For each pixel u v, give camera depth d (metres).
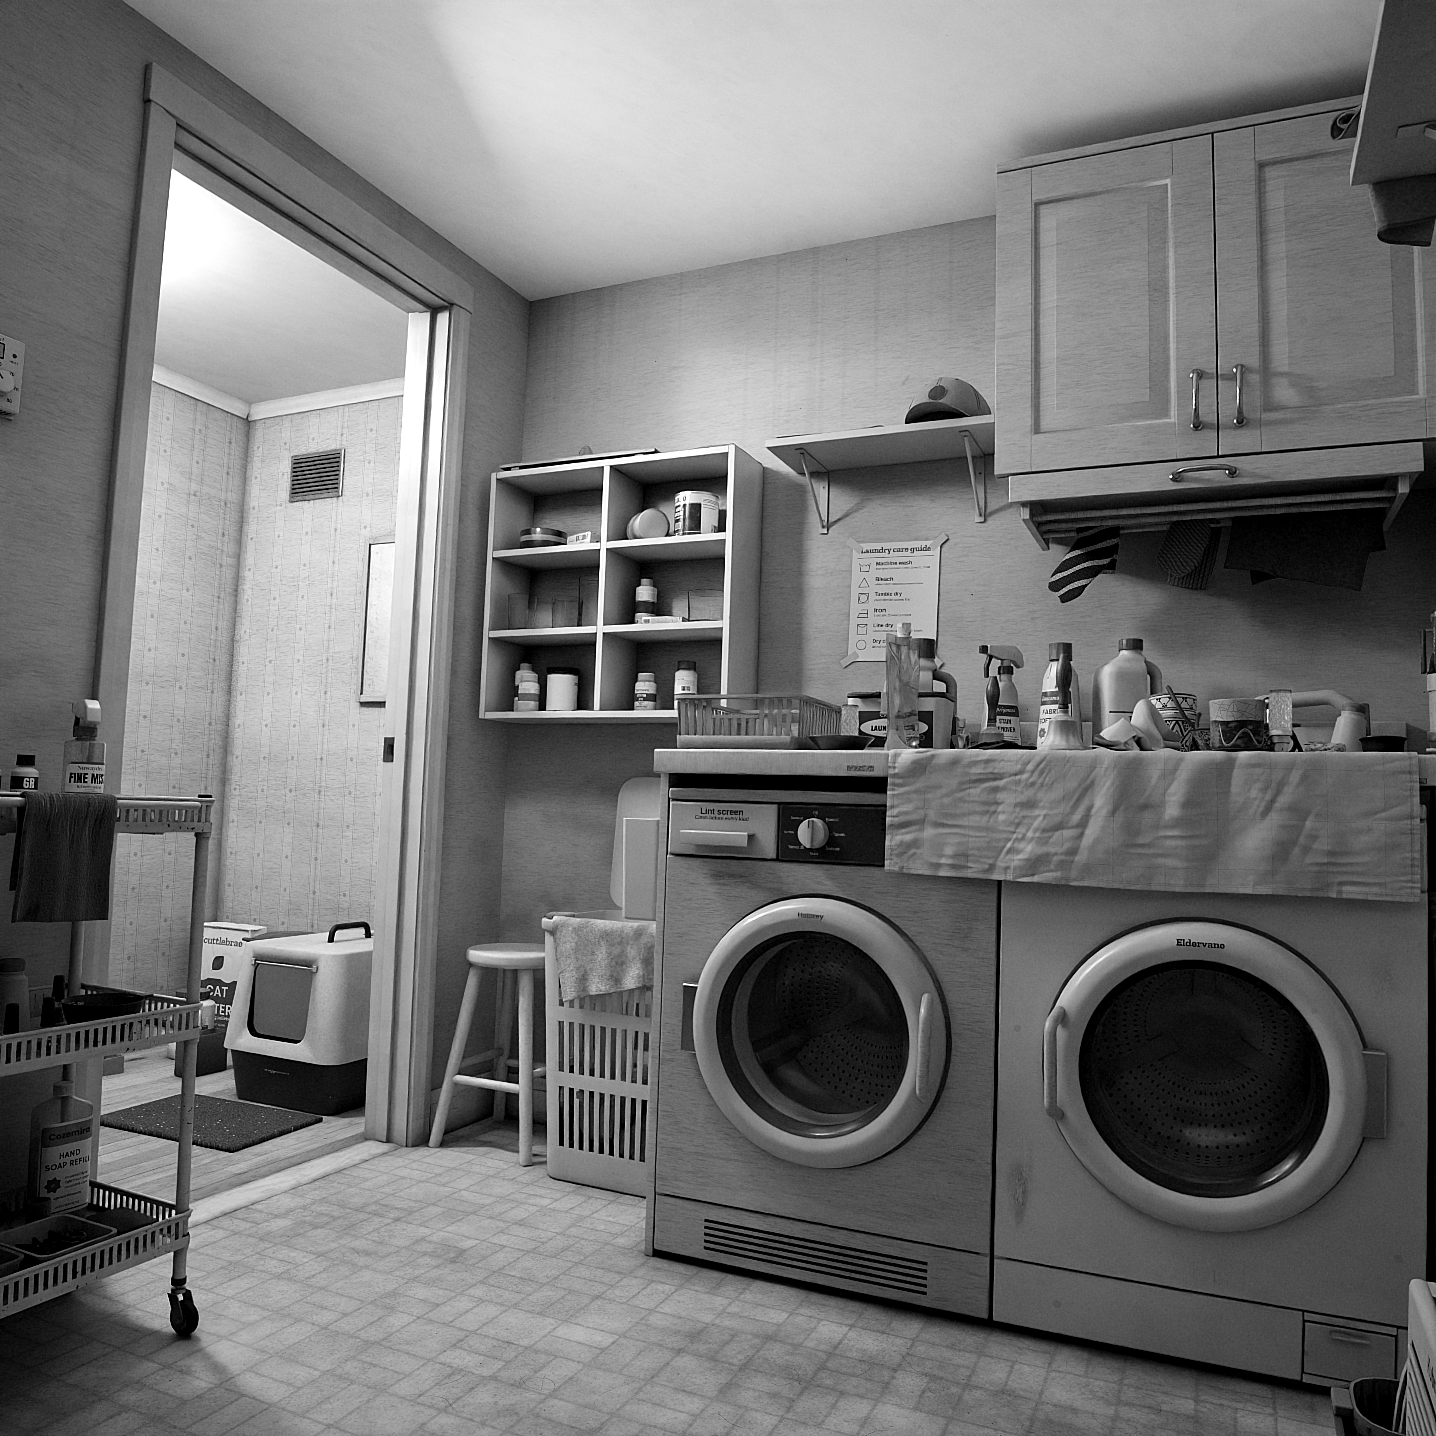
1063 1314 1.702
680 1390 1.535
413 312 2.782
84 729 1.734
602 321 2.952
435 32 1.975
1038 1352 1.674
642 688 2.682
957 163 2.334
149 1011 1.590
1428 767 1.539
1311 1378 1.555
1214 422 2.000
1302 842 1.593
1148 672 2.213
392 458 3.659
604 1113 2.351
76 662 1.838
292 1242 1.997
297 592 3.786
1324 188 1.953
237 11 1.926
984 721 2.312
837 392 2.656
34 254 1.763
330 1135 2.649
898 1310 1.810
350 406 3.757
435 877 2.665
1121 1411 1.505
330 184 2.365
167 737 3.641
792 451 2.514
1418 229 1.446
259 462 3.916
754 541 2.660
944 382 2.360
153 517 3.590
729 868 1.995
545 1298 1.813
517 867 2.920
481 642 2.861
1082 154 2.138
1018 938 1.777
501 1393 1.509
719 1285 1.887
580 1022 2.386
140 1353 1.567
